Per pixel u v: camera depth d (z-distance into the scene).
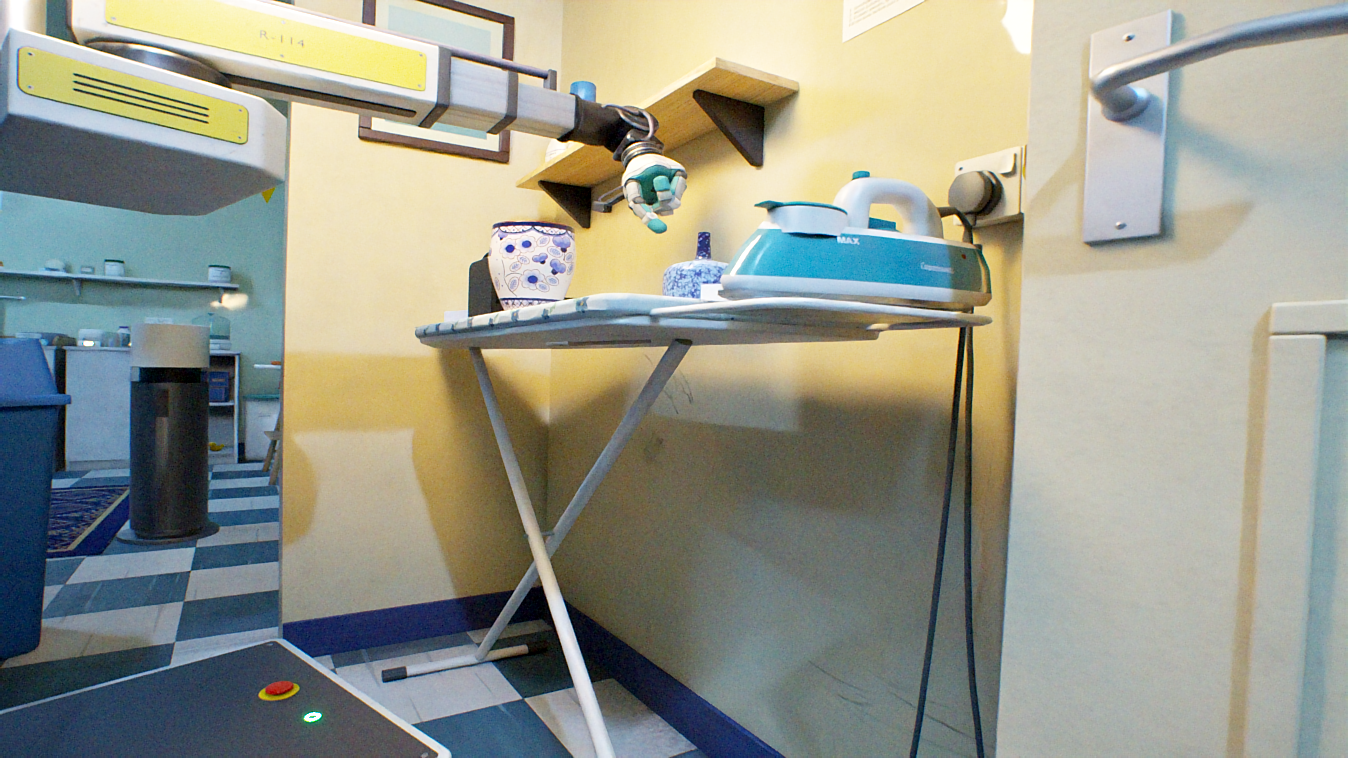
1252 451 0.373
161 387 2.329
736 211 1.091
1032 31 0.461
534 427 1.706
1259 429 0.371
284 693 0.880
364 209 1.484
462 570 1.629
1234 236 0.380
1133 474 0.416
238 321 4.523
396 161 1.513
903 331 0.816
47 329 4.022
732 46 1.103
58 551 2.196
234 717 0.820
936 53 0.778
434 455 1.585
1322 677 0.351
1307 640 0.356
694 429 1.184
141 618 1.652
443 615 1.598
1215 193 0.386
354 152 1.468
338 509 1.484
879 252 0.538
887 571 0.830
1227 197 0.382
